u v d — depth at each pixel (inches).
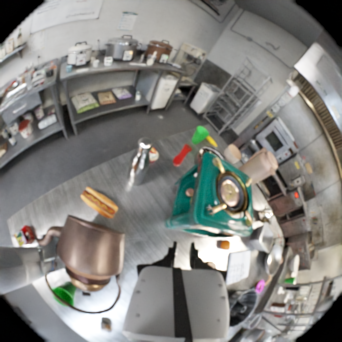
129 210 17.79
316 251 43.86
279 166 61.93
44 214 11.53
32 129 33.04
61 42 17.99
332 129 27.23
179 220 13.84
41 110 35.29
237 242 21.59
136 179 17.27
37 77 17.83
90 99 49.79
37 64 17.21
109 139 60.26
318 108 32.30
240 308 10.57
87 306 7.23
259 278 18.27
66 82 26.90
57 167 42.58
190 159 27.21
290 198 60.41
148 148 12.31
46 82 20.19
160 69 49.98
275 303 11.36
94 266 7.05
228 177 14.55
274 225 29.01
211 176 13.40
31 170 34.73
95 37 28.74
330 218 38.97
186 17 36.73
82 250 7.20
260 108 77.57
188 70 71.05
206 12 32.89
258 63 56.08
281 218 75.61
